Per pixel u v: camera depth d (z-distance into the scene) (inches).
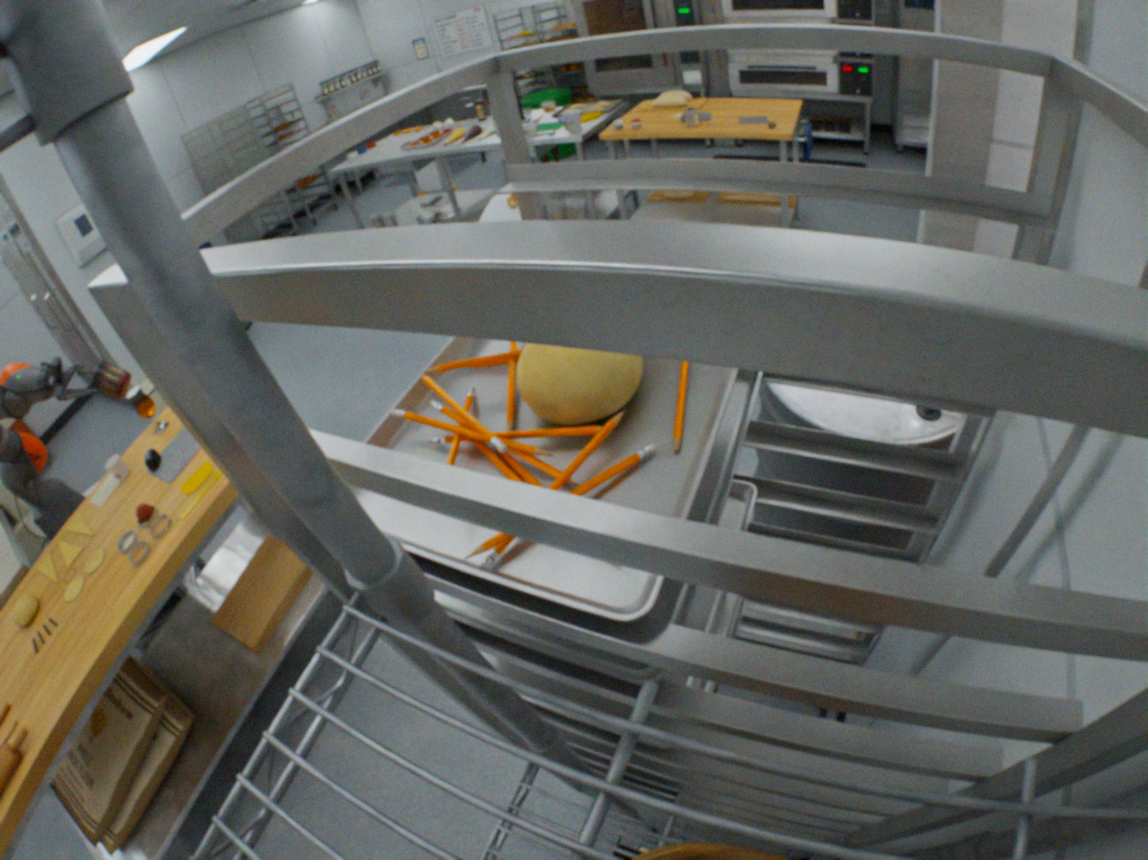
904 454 29.57
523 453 19.40
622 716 22.79
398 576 9.68
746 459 90.59
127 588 46.46
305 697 8.07
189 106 177.82
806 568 9.55
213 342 5.89
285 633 68.60
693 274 4.30
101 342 115.28
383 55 260.94
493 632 20.17
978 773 13.41
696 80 183.82
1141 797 6.05
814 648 65.70
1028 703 10.54
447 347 24.99
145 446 65.51
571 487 18.90
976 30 37.90
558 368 19.21
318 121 244.80
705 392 21.03
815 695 11.80
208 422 13.89
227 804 6.78
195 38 161.87
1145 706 6.48
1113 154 12.73
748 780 23.81
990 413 24.01
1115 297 3.20
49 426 151.68
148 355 11.78
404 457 13.63
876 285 3.75
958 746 14.29
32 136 81.39
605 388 19.41
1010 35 37.13
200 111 183.57
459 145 141.69
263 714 70.19
